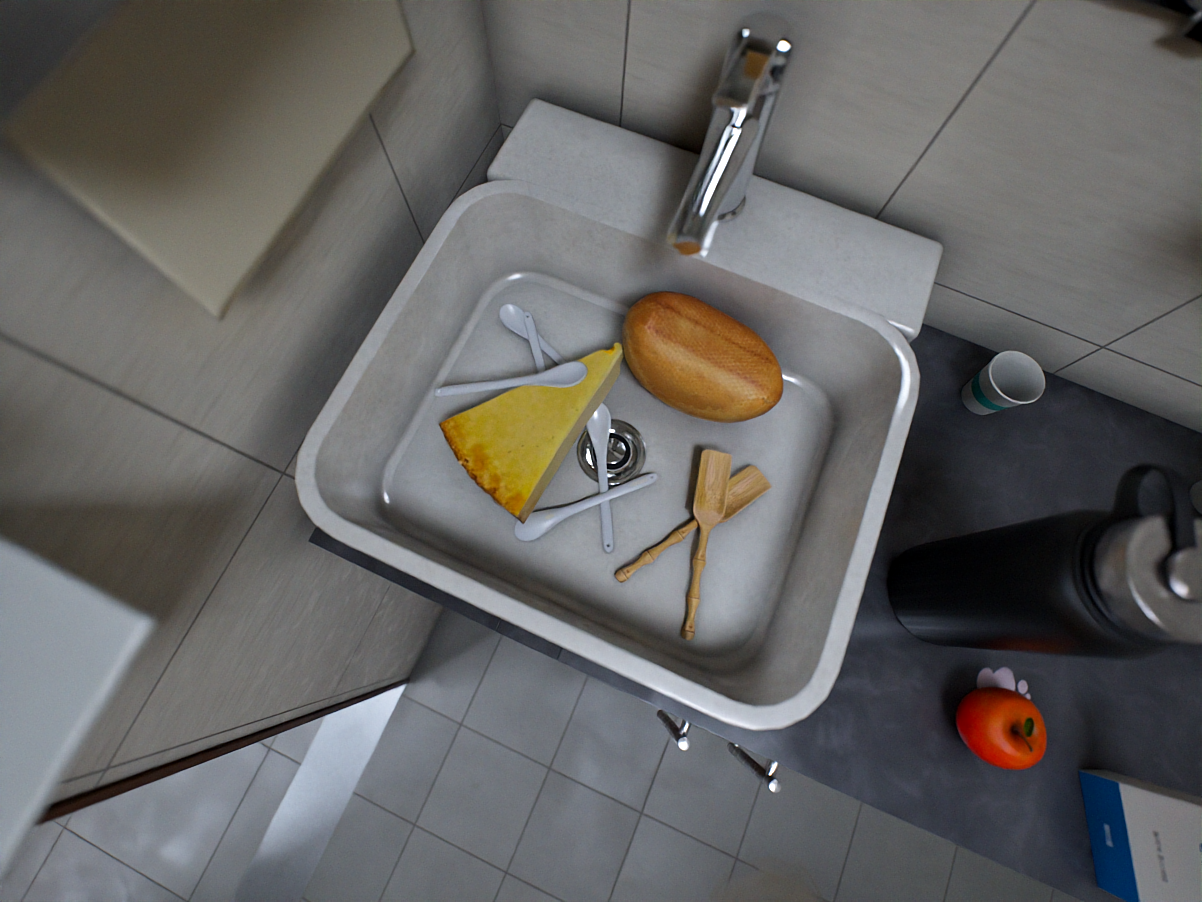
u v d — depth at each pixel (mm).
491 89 544
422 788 1111
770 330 514
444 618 1207
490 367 556
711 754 1134
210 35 234
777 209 489
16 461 266
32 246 237
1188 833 377
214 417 378
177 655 438
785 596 479
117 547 344
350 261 449
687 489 522
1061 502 538
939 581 437
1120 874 424
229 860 1069
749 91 312
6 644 227
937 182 446
